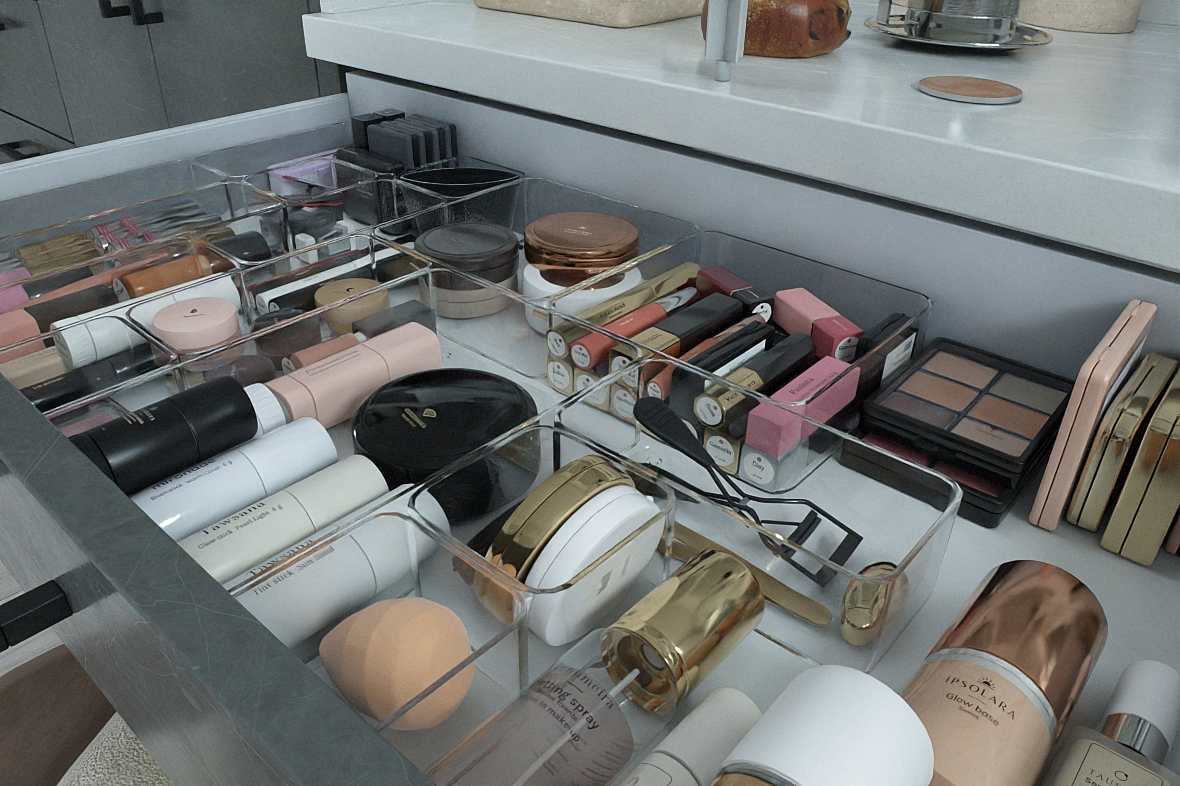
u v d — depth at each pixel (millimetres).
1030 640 267
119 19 1026
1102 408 351
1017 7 626
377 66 702
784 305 482
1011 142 427
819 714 211
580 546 282
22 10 1225
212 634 205
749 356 435
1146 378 373
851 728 207
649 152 557
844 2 597
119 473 334
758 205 519
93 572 231
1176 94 535
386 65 694
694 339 449
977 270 446
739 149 509
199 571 223
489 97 631
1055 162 400
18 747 484
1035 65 601
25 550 304
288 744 180
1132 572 357
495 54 610
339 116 751
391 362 444
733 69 564
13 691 520
